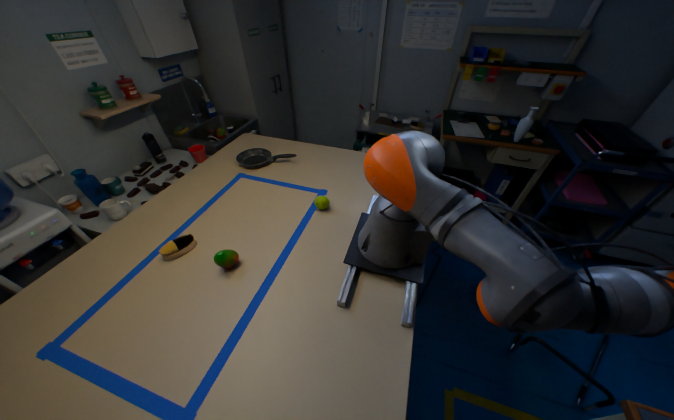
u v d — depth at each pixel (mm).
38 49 1140
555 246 2143
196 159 1667
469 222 523
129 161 1621
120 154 1561
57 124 1256
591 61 1784
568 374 1427
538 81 1697
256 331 729
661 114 1697
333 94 2534
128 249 955
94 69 1348
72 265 899
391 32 2042
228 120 2155
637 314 440
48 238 1053
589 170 2082
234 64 1859
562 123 2021
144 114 1645
